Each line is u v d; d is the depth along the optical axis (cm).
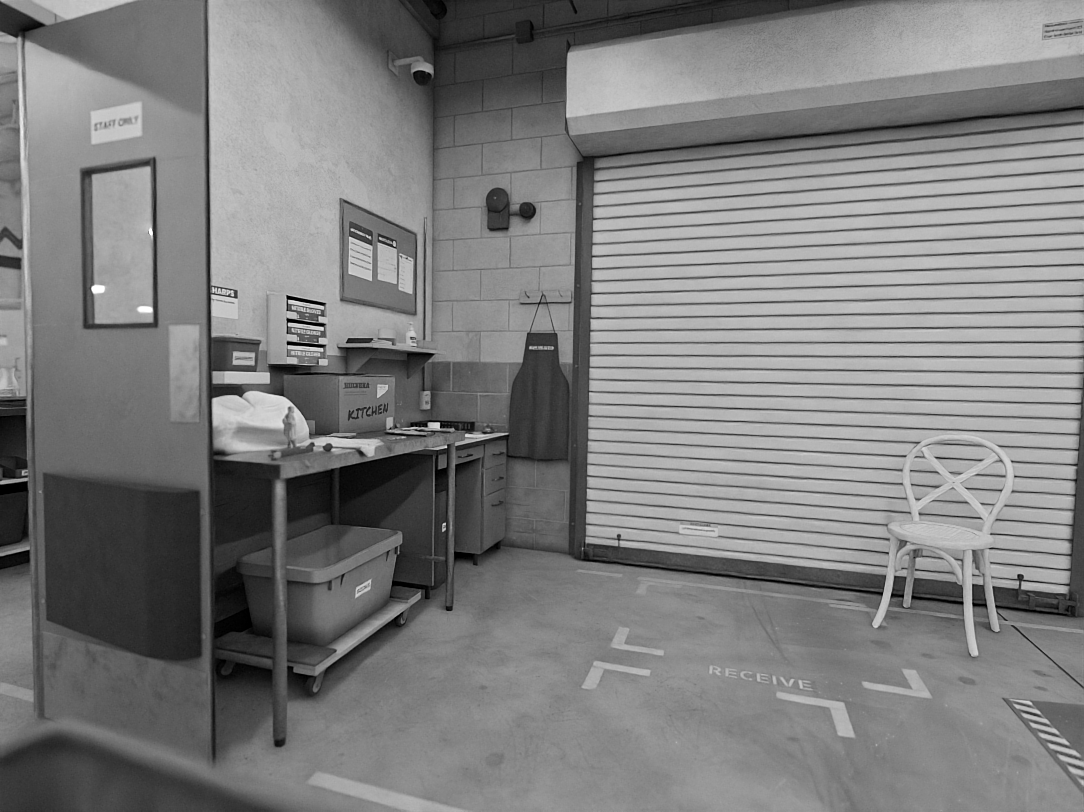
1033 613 295.3
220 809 58.6
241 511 253.4
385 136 345.8
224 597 246.4
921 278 309.0
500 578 332.3
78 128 170.7
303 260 284.3
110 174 196.2
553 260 376.1
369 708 199.8
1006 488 264.8
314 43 286.5
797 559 334.2
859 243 318.1
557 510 382.3
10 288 1070.3
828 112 295.2
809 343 328.2
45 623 185.2
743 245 335.4
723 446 344.0
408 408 380.2
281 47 266.3
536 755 176.5
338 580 220.5
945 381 307.6
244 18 246.2
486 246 389.8
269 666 178.2
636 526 361.3
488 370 393.2
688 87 301.9
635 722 194.5
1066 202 289.5
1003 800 161.0
